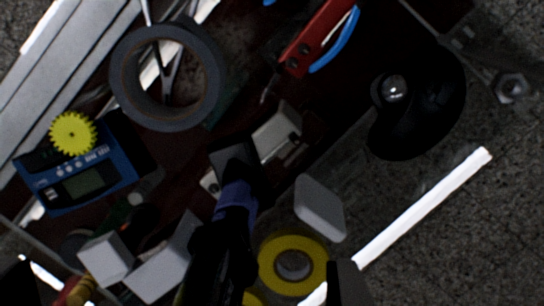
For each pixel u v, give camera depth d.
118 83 0.500
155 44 0.529
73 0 0.532
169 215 1.156
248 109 1.057
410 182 1.578
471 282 1.687
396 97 0.499
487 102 1.477
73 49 0.551
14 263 0.105
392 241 1.653
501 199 1.578
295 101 1.045
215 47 0.513
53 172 0.558
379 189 1.593
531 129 1.496
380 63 1.007
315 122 0.945
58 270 1.600
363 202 1.612
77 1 0.564
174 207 1.148
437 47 0.502
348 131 1.061
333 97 1.037
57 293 1.630
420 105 0.494
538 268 1.653
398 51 0.997
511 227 1.609
